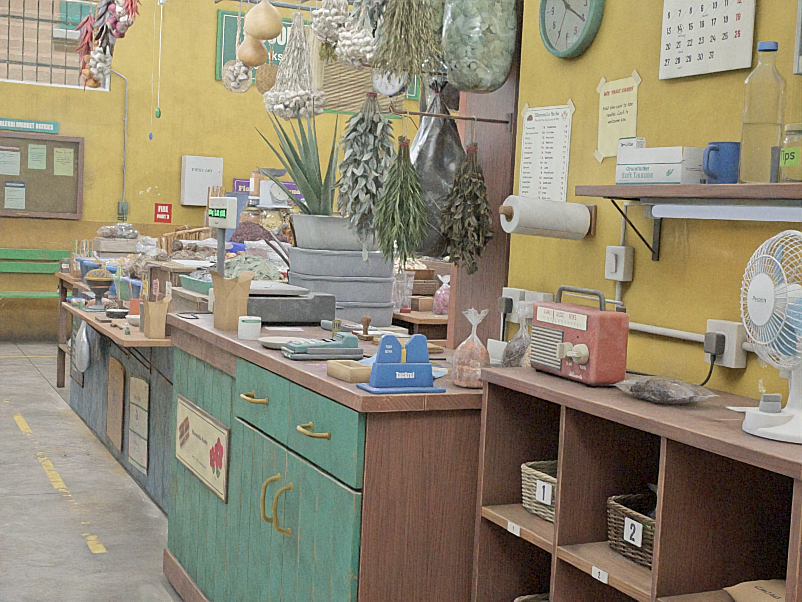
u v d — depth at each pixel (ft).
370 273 13.665
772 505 6.181
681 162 6.788
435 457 7.712
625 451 6.904
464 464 7.817
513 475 7.689
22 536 13.828
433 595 7.802
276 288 11.583
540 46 9.084
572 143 8.642
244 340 10.119
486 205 9.694
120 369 17.844
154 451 15.751
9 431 19.993
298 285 13.658
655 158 6.999
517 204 8.045
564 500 6.739
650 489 7.014
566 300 8.686
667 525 5.873
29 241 32.685
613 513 6.635
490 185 10.127
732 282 6.997
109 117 33.354
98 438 19.806
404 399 7.495
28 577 12.344
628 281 7.969
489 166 10.148
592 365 6.843
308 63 19.859
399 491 7.614
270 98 19.733
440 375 8.403
